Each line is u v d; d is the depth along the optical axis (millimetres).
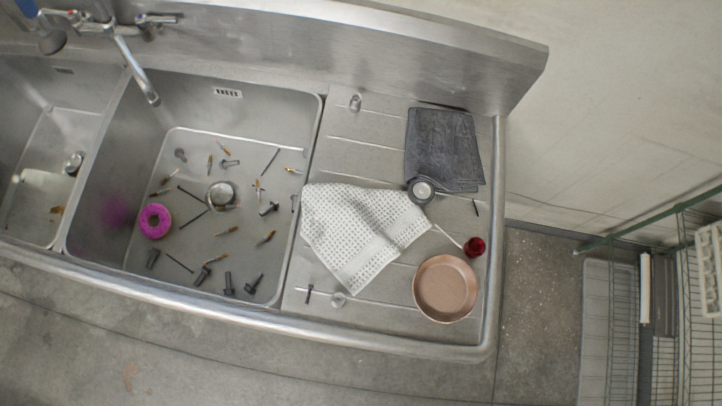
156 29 859
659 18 637
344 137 953
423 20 784
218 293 1102
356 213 842
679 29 642
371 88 996
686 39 657
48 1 803
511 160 1296
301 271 835
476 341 812
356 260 842
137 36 842
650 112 901
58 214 1109
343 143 947
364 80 970
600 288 1797
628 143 1053
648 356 1619
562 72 862
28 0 542
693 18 605
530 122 1076
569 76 868
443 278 851
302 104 1043
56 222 1099
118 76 1030
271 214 1198
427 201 867
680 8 598
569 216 1639
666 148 1023
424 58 856
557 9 700
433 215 904
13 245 768
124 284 767
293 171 1240
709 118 847
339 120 968
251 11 800
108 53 985
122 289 764
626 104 901
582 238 1848
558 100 959
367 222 843
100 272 775
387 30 799
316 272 837
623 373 1650
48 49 635
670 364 1392
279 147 1276
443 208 912
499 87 894
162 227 1113
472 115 1010
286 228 1187
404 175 932
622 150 1093
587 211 1555
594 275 1819
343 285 833
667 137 975
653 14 634
